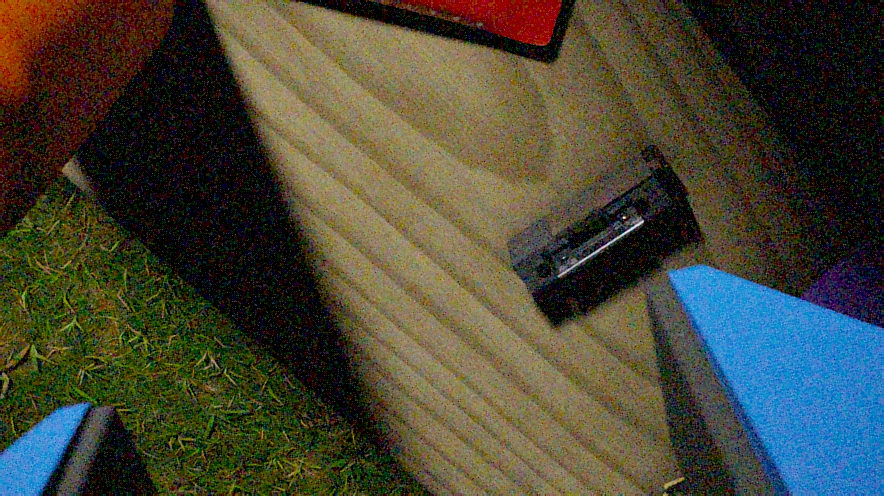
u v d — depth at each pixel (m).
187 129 0.386
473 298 0.426
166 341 1.299
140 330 1.290
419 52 0.374
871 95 0.388
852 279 0.400
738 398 0.059
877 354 0.059
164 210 0.402
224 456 1.392
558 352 0.440
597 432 0.462
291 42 0.371
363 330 0.432
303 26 0.368
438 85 0.381
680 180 0.382
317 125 0.387
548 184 0.402
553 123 0.389
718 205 0.409
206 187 0.397
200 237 0.408
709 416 0.060
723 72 0.382
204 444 1.381
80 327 1.271
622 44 0.375
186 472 1.403
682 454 0.076
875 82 0.386
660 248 0.417
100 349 1.302
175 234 0.407
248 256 0.413
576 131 0.391
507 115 0.387
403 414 0.454
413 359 0.440
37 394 1.333
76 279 1.252
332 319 0.428
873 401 0.055
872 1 0.370
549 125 0.390
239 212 0.403
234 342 1.303
